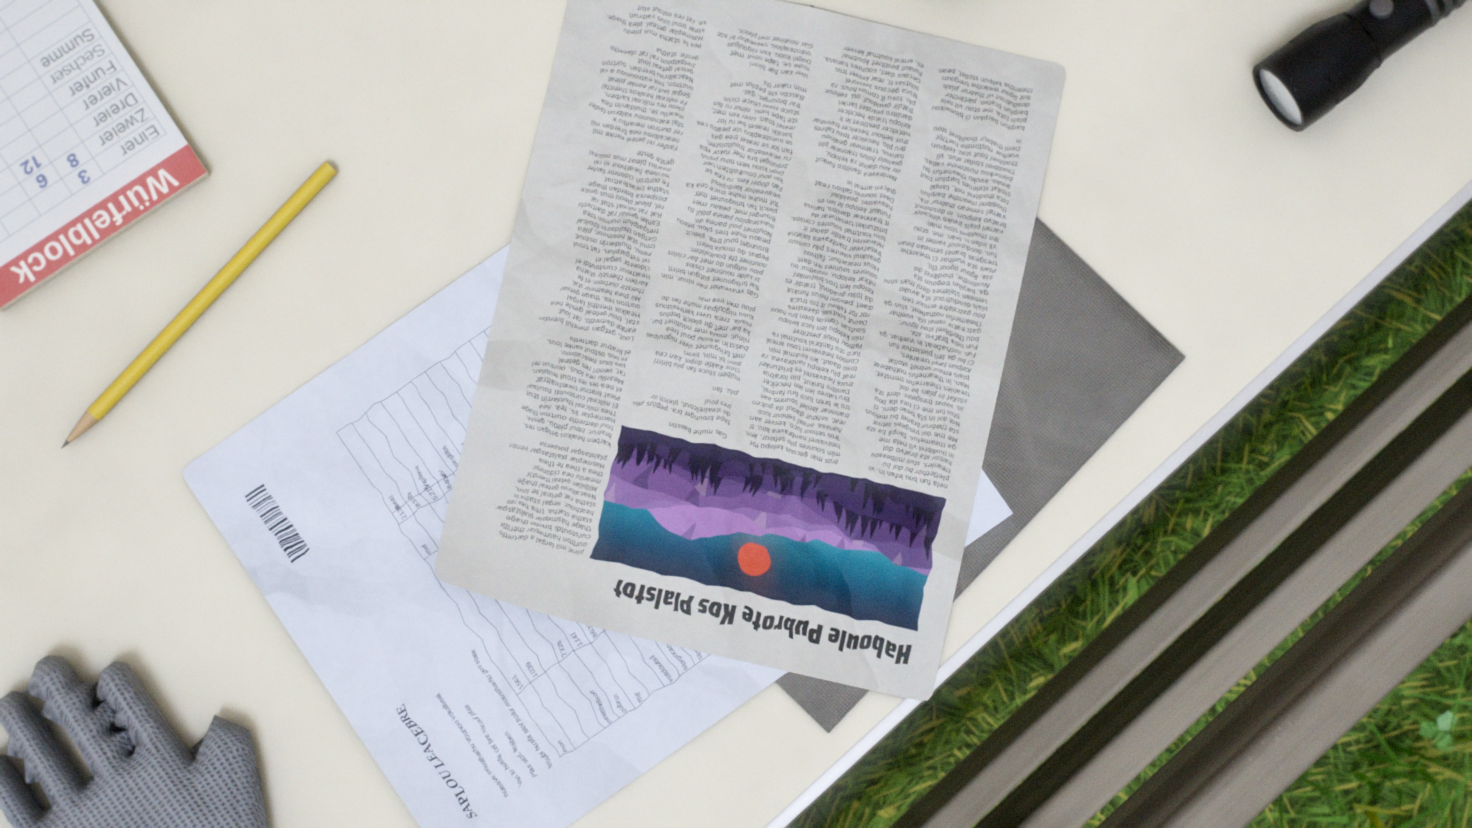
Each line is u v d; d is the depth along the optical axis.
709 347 1.027
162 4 1.042
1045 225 1.035
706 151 1.035
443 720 1.016
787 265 1.031
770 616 1.018
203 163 1.036
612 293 1.029
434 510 1.022
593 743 1.015
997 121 1.039
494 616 1.019
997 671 1.737
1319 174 1.040
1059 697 1.510
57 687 0.996
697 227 1.033
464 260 1.034
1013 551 1.025
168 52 1.040
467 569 1.007
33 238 1.025
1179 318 1.034
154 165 1.029
